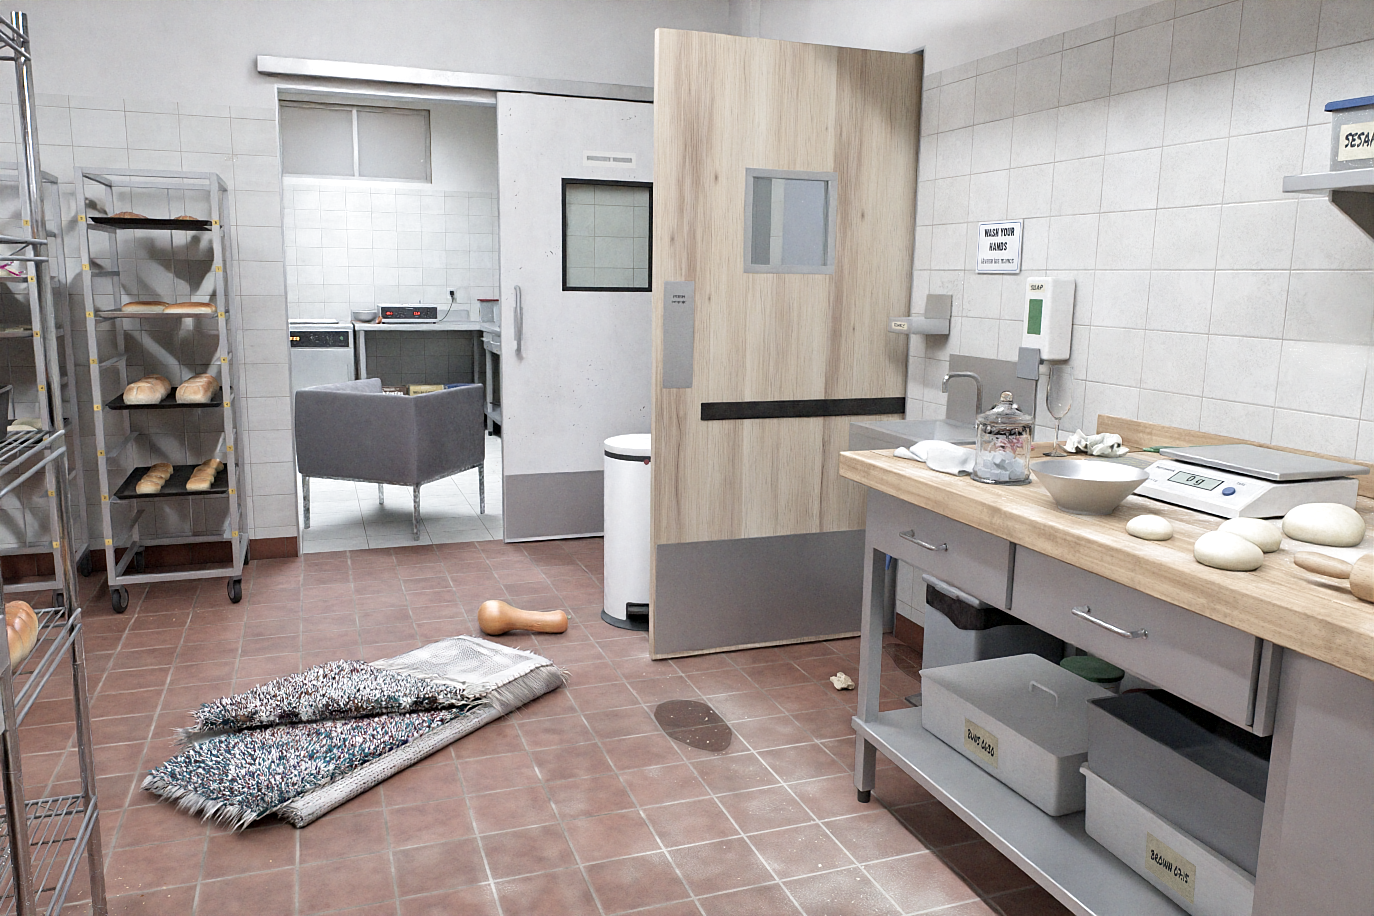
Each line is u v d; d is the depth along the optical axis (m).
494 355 9.131
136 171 3.717
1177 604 1.544
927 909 2.190
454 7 4.634
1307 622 1.341
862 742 2.598
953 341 3.419
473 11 4.665
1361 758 1.309
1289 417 2.253
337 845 2.397
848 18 3.973
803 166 3.443
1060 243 2.913
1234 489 1.865
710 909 2.178
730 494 3.554
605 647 3.699
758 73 3.336
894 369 3.694
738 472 3.550
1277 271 2.265
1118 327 2.718
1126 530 1.732
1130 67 2.639
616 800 2.623
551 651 3.651
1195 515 1.886
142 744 2.888
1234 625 1.448
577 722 3.076
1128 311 2.682
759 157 3.385
